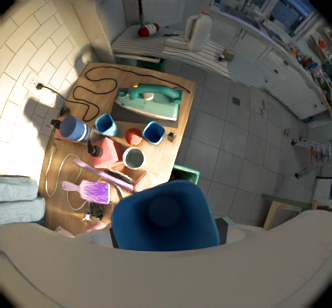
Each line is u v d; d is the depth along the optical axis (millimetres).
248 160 1439
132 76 521
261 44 827
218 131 1464
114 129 427
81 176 466
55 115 474
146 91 372
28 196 312
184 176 1018
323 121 1062
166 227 149
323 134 1095
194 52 558
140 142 489
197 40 467
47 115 420
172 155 487
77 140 318
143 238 101
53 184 455
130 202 87
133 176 474
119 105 493
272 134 1499
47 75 322
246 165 1430
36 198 377
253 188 1400
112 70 524
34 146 388
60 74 391
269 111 1543
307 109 1174
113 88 512
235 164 1427
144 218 134
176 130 498
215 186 1391
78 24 296
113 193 464
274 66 1003
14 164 280
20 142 300
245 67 566
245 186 1400
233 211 1362
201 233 87
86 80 515
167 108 428
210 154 1430
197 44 496
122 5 417
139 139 443
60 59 341
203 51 563
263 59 1015
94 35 397
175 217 155
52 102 422
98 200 418
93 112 497
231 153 1440
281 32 644
